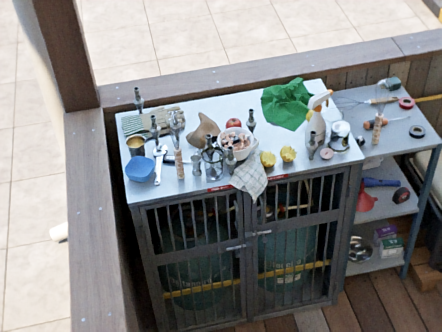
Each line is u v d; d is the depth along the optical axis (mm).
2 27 4842
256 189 2145
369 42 2693
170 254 2381
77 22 2186
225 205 2963
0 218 3397
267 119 2382
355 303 2901
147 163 2209
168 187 2145
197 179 2166
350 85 2683
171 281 2706
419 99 2790
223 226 3069
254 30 4652
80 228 2003
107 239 1964
